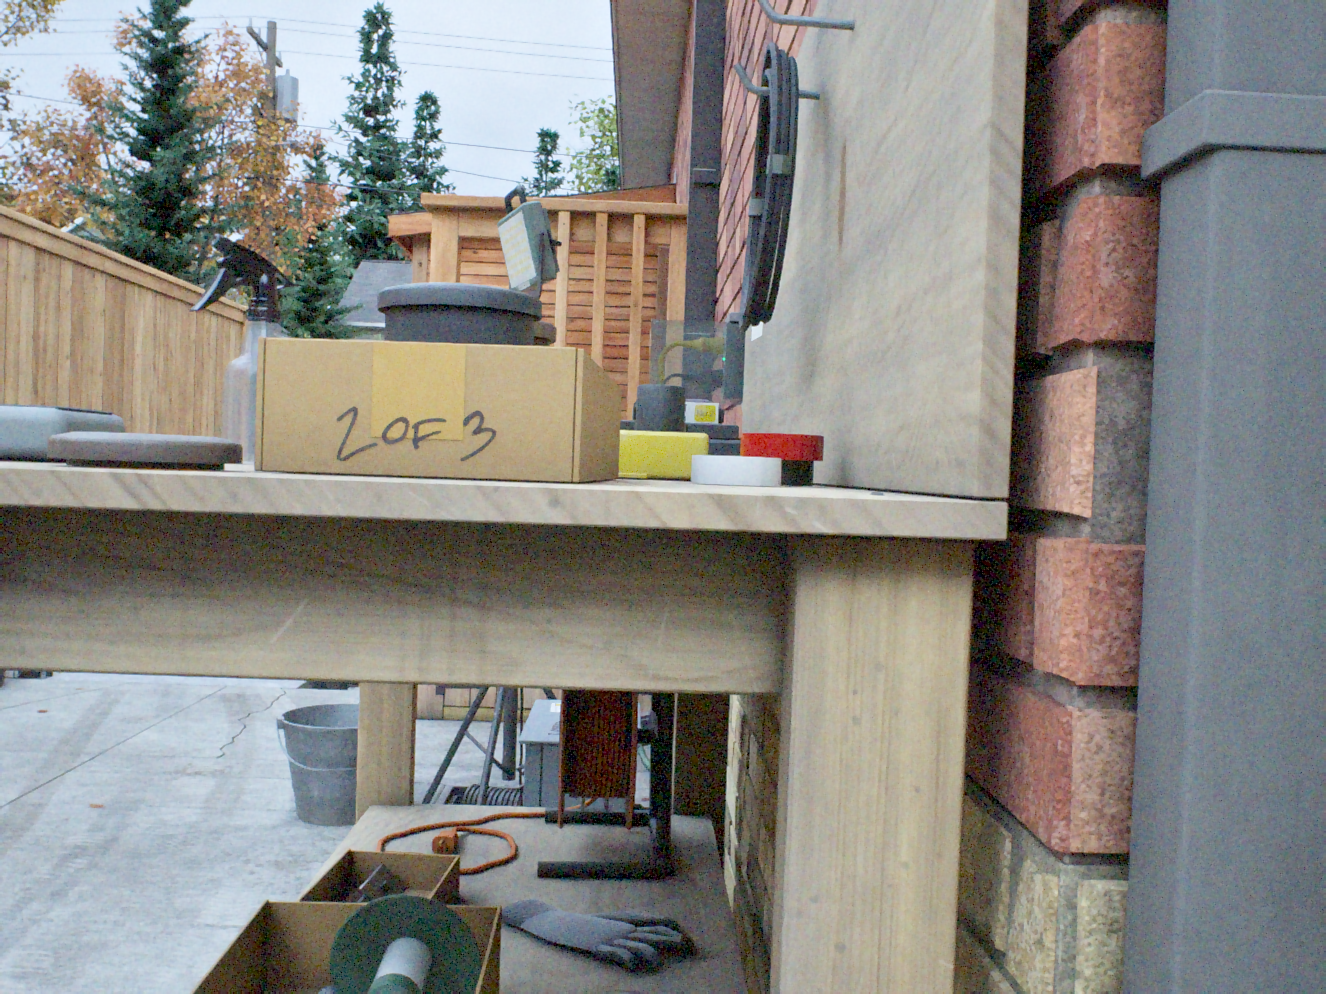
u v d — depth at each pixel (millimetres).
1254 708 471
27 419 708
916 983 603
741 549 633
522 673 631
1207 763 471
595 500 560
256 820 2879
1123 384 533
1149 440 534
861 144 894
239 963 1181
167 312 8096
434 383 626
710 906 1587
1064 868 536
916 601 597
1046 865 555
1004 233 562
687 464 1001
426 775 3356
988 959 633
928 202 676
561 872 1671
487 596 630
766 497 563
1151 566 508
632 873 1677
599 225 4013
